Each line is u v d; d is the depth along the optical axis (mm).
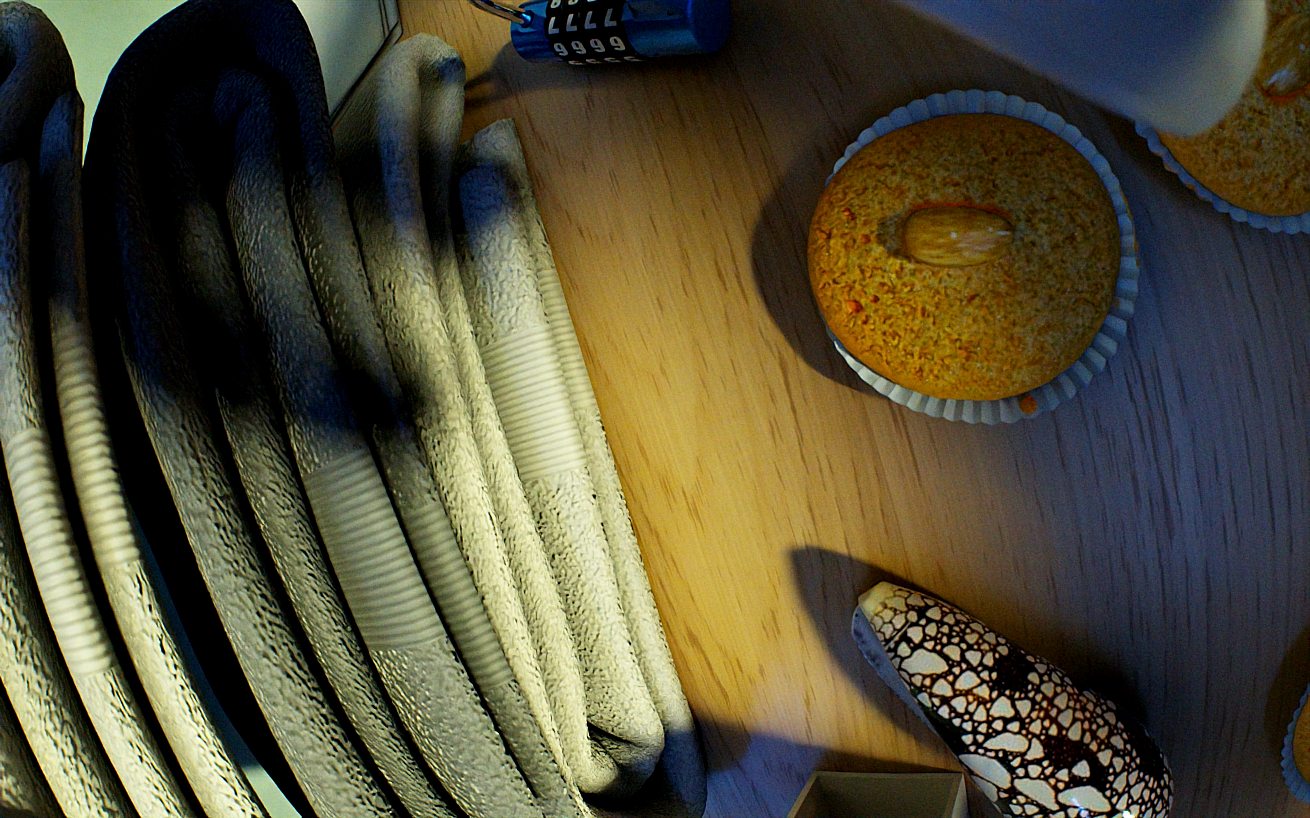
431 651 114
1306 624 78
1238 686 91
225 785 75
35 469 60
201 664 209
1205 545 95
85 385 71
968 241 95
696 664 191
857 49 116
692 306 160
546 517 176
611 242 170
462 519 146
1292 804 77
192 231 99
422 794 108
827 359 141
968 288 102
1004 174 93
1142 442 101
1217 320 86
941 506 133
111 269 82
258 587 93
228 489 95
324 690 108
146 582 75
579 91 163
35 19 58
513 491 165
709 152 145
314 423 113
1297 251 70
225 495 93
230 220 117
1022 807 93
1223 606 93
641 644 186
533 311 169
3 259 57
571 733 163
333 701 107
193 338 106
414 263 143
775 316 147
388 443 124
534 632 166
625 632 176
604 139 162
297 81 120
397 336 145
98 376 77
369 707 108
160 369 85
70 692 66
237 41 116
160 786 64
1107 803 81
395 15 204
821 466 149
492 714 127
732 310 153
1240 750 90
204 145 111
